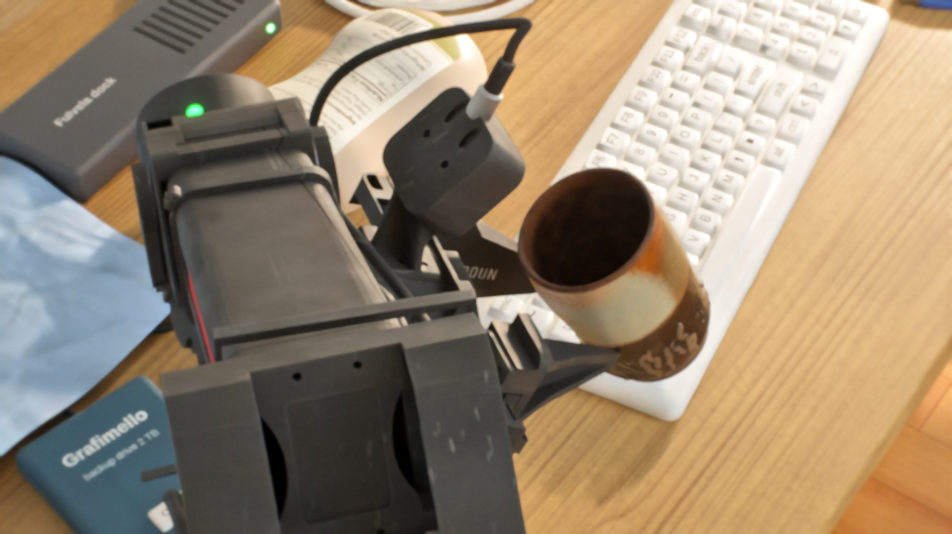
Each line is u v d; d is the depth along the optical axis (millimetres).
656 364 849
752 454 927
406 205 742
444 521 469
